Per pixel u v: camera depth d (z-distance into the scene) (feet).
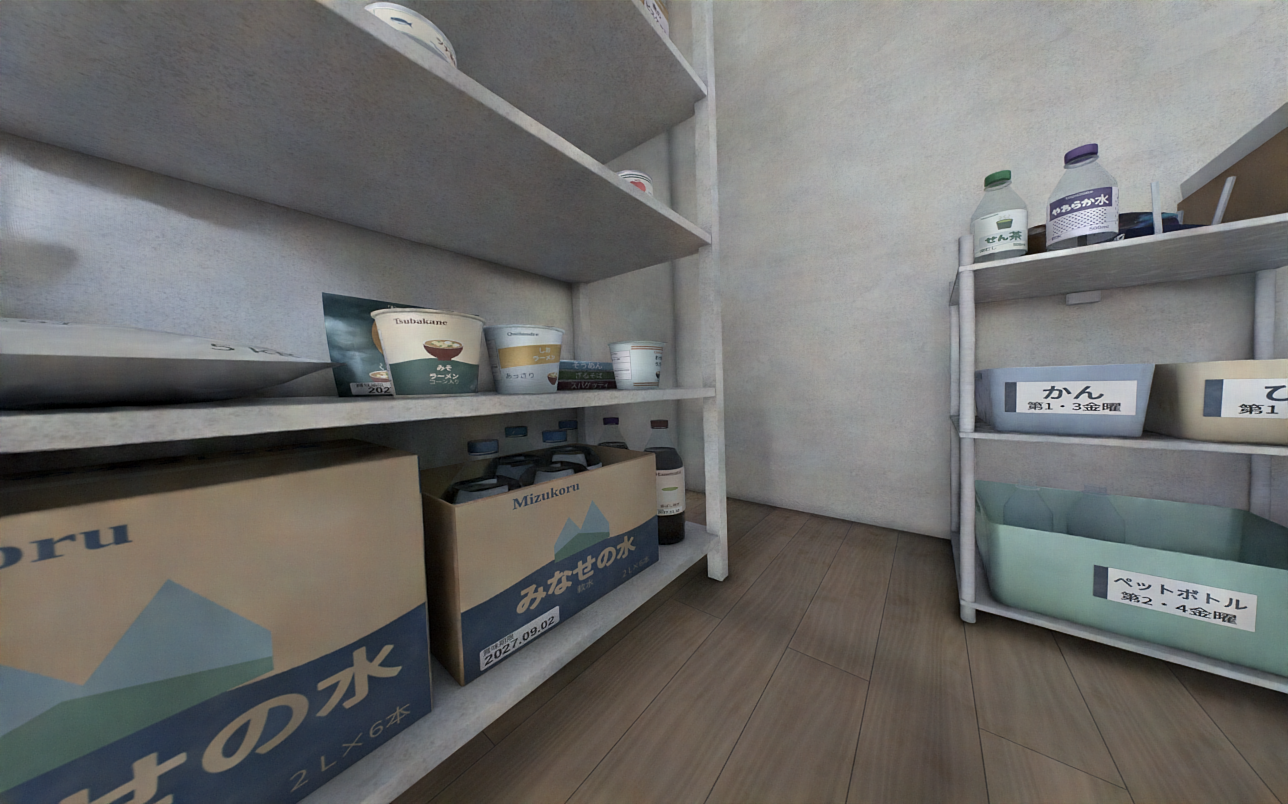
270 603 0.868
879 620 2.033
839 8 3.342
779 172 3.739
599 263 2.726
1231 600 1.510
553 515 1.541
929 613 2.085
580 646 1.476
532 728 1.432
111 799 0.696
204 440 1.612
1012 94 2.689
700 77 2.380
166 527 0.749
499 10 1.795
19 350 0.610
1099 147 2.450
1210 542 2.139
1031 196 2.654
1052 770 1.242
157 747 0.739
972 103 2.824
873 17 3.187
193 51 0.971
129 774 0.712
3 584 0.616
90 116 1.190
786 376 3.793
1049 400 1.815
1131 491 2.436
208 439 1.621
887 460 3.280
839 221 3.424
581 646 1.480
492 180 1.604
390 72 1.047
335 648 0.964
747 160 3.939
